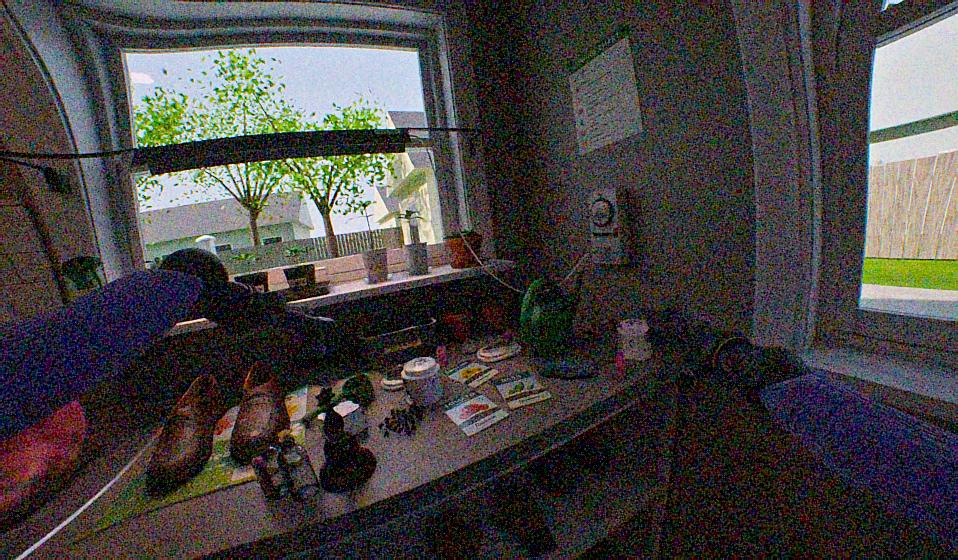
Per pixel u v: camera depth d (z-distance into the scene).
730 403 0.566
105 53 0.609
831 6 0.352
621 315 0.815
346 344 0.872
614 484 0.737
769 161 0.427
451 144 1.034
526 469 0.841
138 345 0.192
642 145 0.660
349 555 0.603
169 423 0.415
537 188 1.056
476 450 0.420
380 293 0.754
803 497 0.434
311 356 0.446
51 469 0.348
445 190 1.078
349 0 0.773
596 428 0.928
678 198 0.609
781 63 0.372
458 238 0.875
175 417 0.423
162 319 0.214
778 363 0.241
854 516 0.373
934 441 0.136
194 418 0.441
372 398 0.597
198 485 0.351
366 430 0.491
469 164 0.998
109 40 0.609
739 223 0.507
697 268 0.599
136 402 0.605
